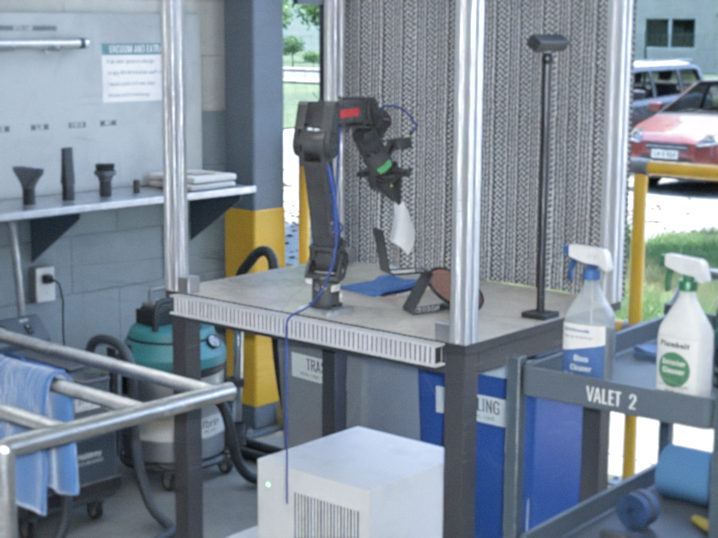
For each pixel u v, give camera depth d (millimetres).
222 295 3222
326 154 2907
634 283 4251
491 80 3355
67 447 1741
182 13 3182
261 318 3053
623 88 3080
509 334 2847
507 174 3365
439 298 3051
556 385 2591
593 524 2893
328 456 3303
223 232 5261
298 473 3198
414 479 3181
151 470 4591
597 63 3159
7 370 1755
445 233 3502
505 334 2838
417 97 3512
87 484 4206
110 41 4748
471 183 2685
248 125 5054
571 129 3222
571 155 3230
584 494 3247
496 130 3366
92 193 4699
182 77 3204
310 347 4174
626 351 2947
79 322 4813
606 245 3152
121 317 4947
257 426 5238
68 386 1685
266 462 3263
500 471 3756
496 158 3376
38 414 1557
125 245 4922
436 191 3500
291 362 4247
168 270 3276
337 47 3597
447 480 2820
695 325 2476
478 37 2651
